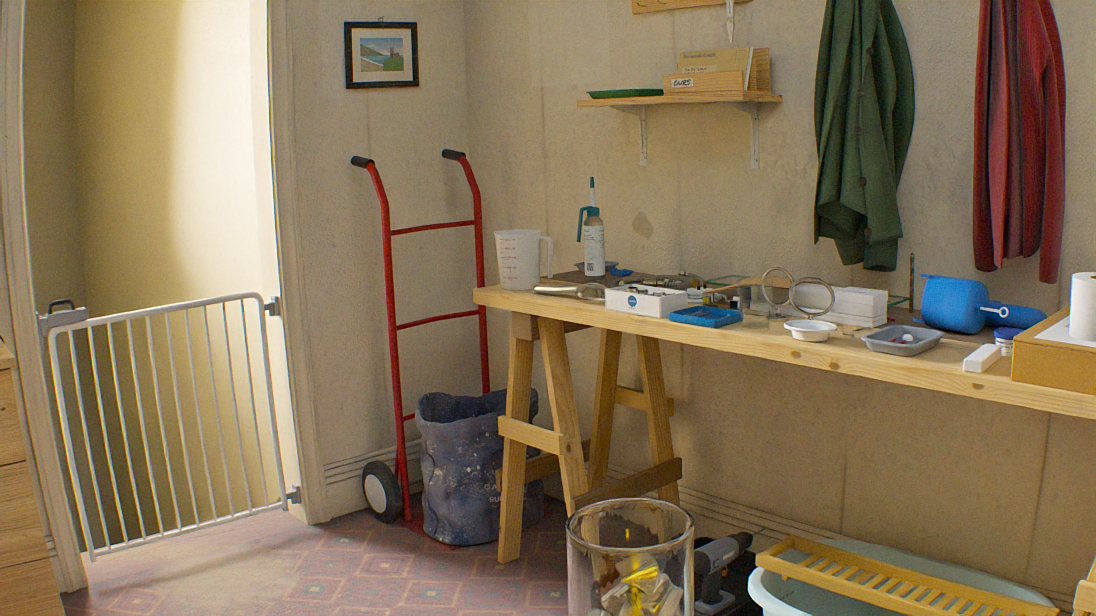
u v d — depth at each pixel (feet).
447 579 8.330
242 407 11.340
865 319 6.091
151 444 15.128
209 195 11.162
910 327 5.683
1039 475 6.072
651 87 8.317
